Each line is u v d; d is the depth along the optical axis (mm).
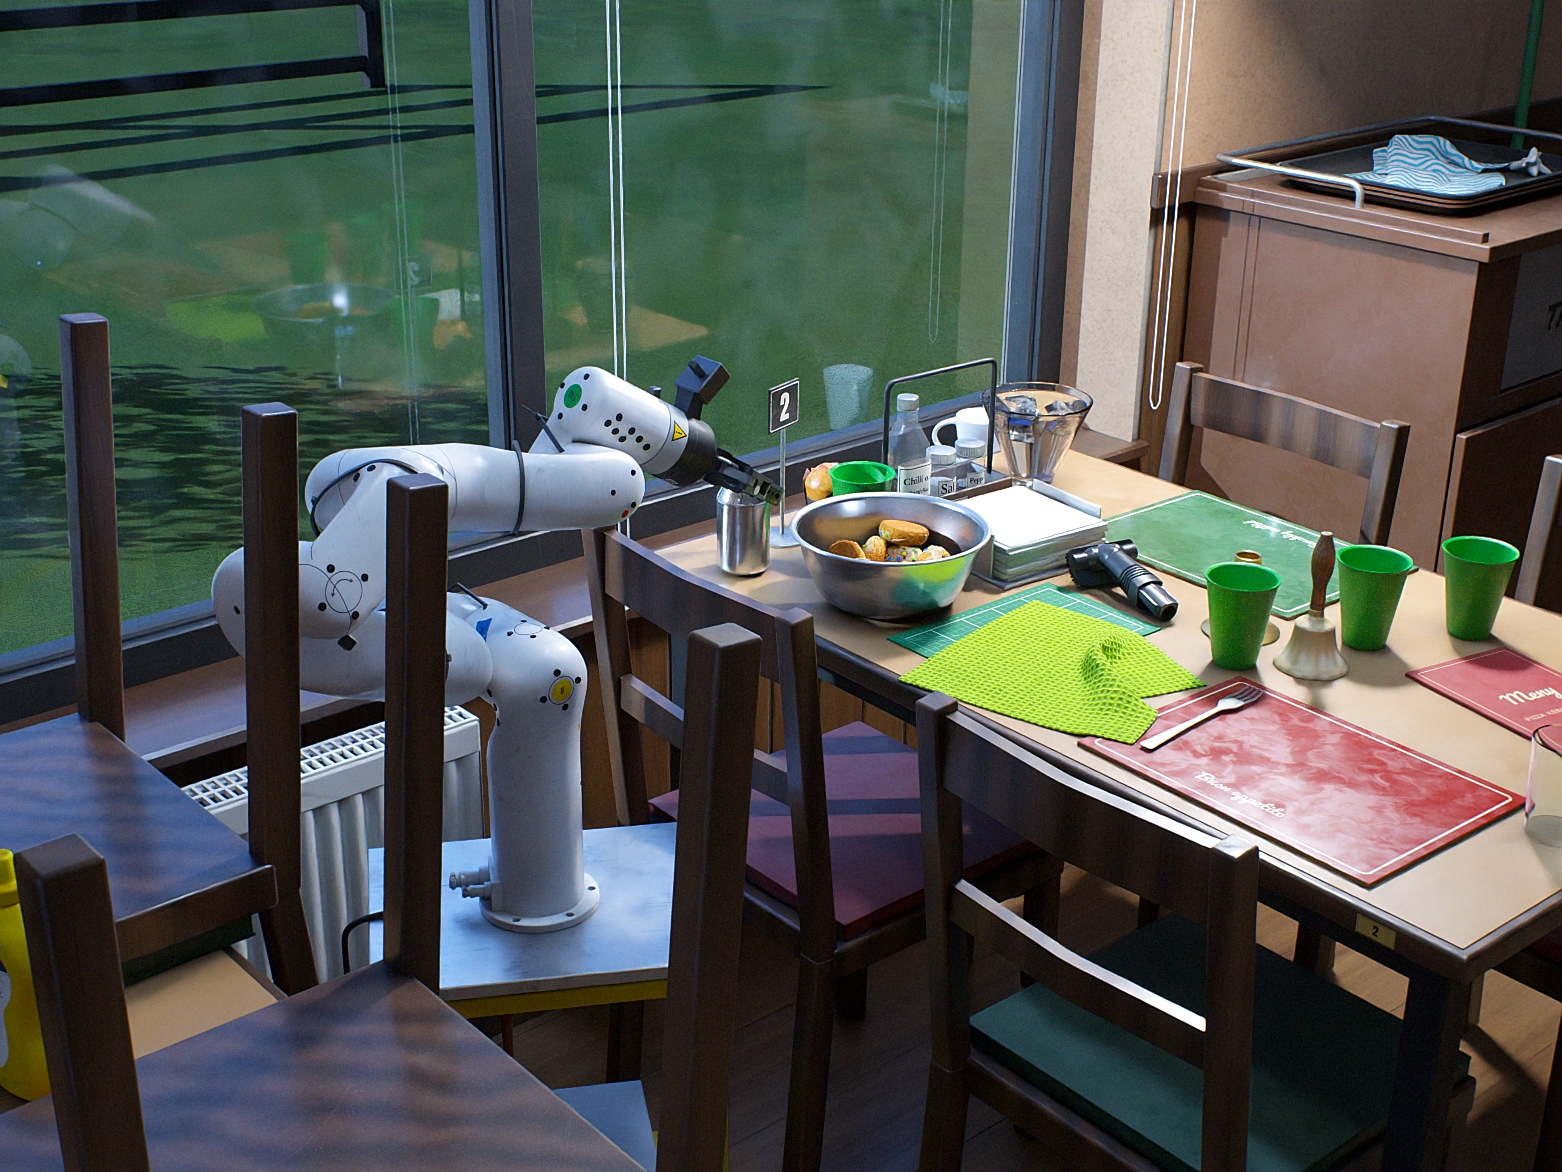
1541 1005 2962
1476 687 2219
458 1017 1519
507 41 2596
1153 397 3454
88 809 1806
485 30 2590
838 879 2374
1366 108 3619
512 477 1931
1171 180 3279
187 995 1658
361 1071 1456
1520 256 3052
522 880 2068
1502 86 3896
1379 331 3135
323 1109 1416
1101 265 3395
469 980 1994
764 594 2450
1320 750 2075
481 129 2666
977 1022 2113
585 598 2789
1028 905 2535
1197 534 2640
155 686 2516
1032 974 1909
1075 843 1790
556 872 2071
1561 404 3238
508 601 2776
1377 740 2098
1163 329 3416
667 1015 1297
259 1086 1439
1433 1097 1840
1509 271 3044
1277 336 3281
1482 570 2297
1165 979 2190
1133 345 3385
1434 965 1758
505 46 2597
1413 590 2486
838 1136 2663
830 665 2317
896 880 2374
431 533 1461
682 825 1249
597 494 1971
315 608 1735
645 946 2054
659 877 2179
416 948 1569
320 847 2437
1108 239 3369
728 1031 1300
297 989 1783
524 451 2810
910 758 2658
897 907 2338
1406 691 2219
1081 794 1769
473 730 2532
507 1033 2775
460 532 2863
